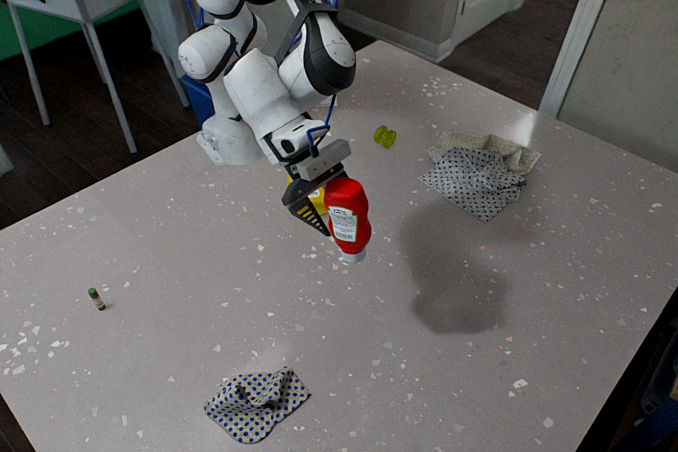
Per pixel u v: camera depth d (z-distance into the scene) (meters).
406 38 3.477
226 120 1.356
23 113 2.908
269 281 1.169
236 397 0.912
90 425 0.936
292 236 1.267
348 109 1.657
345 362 1.032
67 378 0.997
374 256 1.227
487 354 1.052
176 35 2.939
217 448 0.911
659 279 1.198
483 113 1.656
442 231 1.289
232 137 1.394
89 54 3.383
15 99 2.982
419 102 1.694
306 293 1.148
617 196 1.393
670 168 1.618
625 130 1.644
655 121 1.569
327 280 1.174
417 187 1.402
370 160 1.479
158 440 0.919
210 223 1.291
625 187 1.420
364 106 1.671
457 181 1.409
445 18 3.238
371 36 3.652
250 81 0.777
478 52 3.521
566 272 1.206
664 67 1.472
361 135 1.561
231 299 1.132
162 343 1.054
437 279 1.183
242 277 1.175
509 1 3.892
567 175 1.450
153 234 1.262
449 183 1.398
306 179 0.761
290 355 1.040
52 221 1.285
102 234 1.258
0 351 1.035
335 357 1.039
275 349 1.049
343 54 0.788
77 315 1.096
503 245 1.261
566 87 1.678
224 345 1.053
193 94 2.589
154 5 3.167
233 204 1.341
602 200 1.381
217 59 1.185
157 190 1.372
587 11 1.514
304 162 0.759
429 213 1.333
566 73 1.653
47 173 2.562
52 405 0.960
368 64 1.859
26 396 0.971
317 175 0.762
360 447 0.917
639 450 1.178
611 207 1.363
